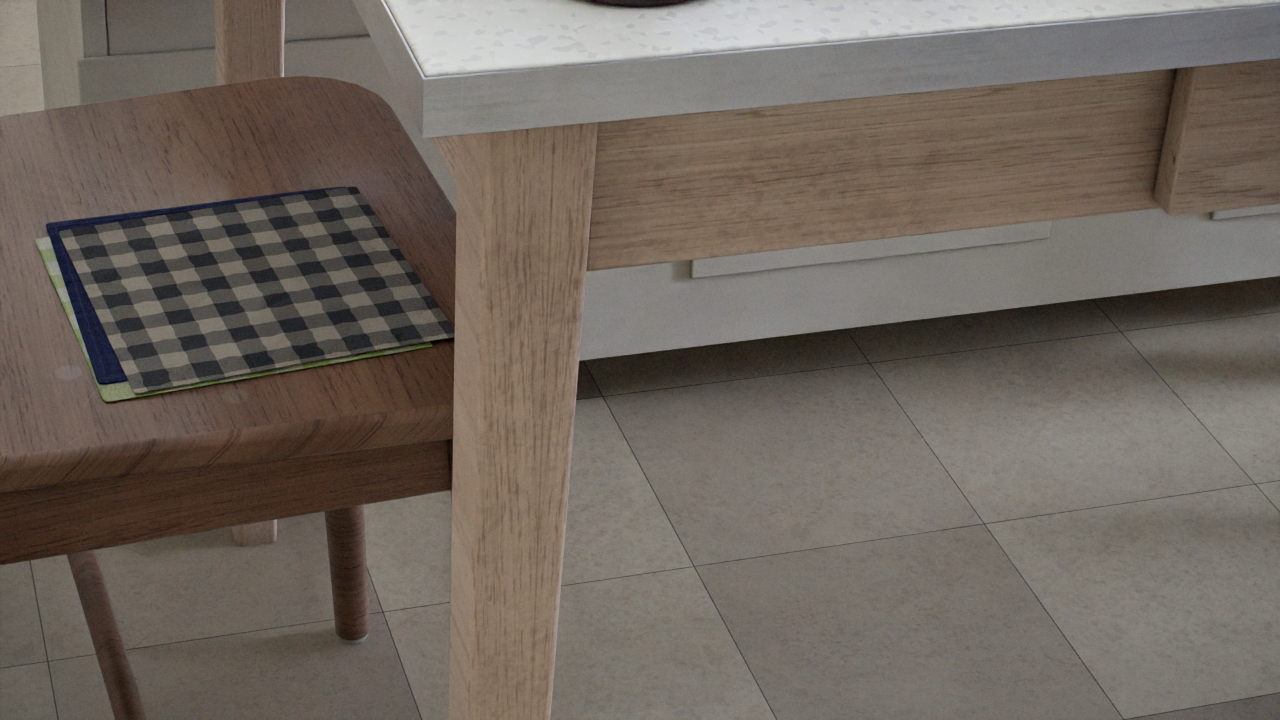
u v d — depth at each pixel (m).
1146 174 1.157
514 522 1.132
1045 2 1.053
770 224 1.108
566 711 1.817
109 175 1.506
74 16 1.869
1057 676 1.881
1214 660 1.907
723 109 1.011
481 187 1.041
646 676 1.855
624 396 2.176
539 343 1.086
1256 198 1.158
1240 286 2.397
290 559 1.953
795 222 1.111
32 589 1.904
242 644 1.862
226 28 1.718
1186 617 1.951
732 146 1.080
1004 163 1.129
